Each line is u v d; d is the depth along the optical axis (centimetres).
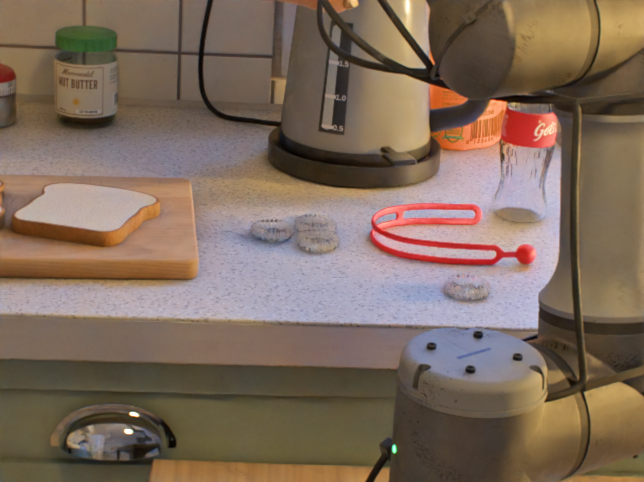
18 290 124.0
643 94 92.6
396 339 122.4
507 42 85.7
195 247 130.5
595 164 94.5
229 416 128.3
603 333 95.6
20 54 174.6
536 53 86.9
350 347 122.4
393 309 124.9
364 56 150.7
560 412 92.9
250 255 134.4
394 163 149.0
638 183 94.6
